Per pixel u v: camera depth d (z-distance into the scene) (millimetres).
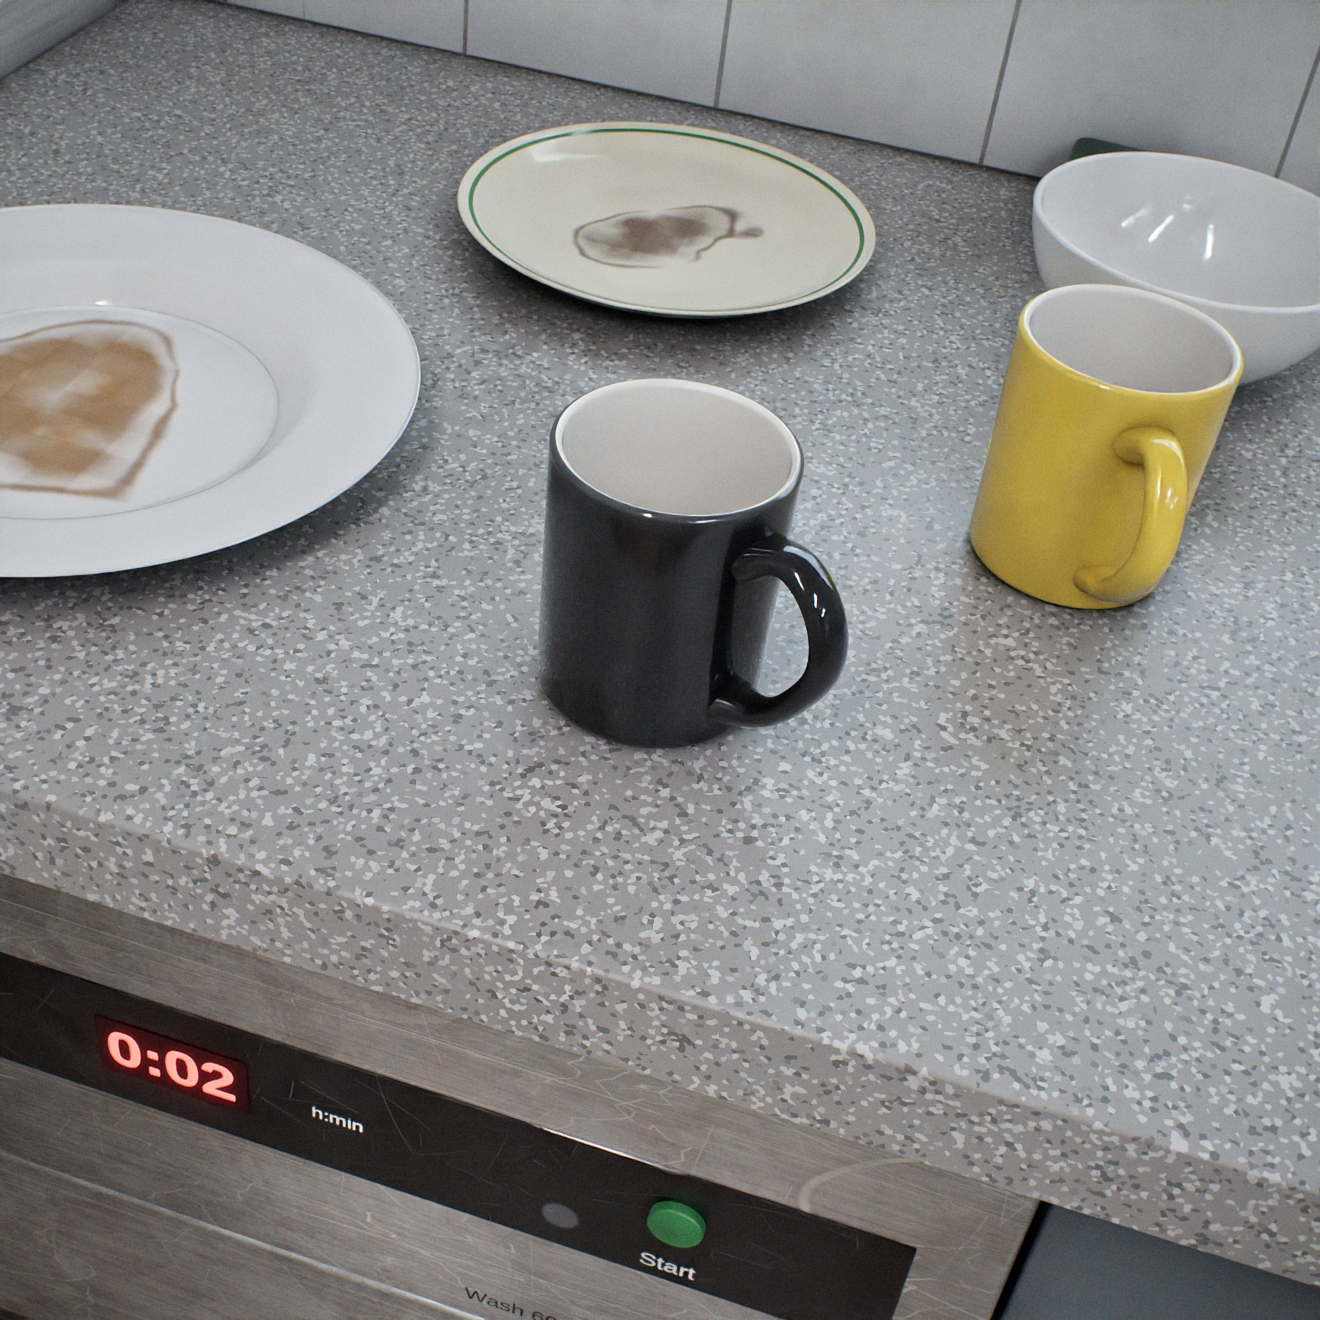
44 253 757
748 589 547
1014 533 655
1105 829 575
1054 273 761
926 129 963
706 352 786
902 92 955
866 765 588
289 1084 625
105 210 783
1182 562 695
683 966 514
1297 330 728
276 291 750
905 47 940
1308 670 649
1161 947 537
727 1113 563
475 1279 667
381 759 568
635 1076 565
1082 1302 598
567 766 574
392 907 521
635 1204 606
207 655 599
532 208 859
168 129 908
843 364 789
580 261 827
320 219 848
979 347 812
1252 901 556
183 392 710
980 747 600
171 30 1007
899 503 708
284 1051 614
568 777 570
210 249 770
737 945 522
